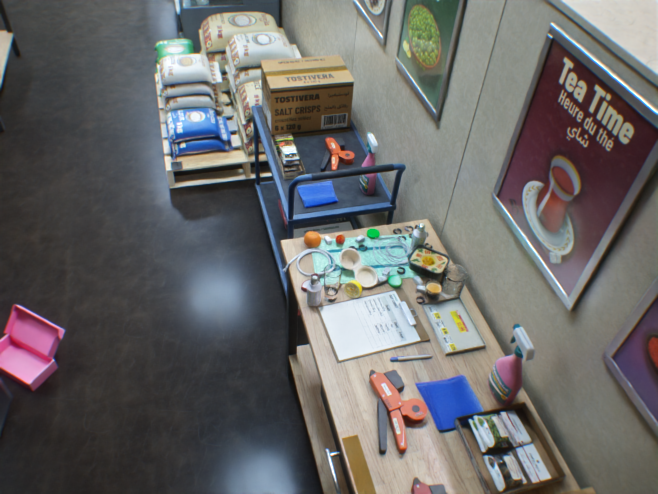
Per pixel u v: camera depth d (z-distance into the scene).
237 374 2.709
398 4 2.262
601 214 1.308
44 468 2.344
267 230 3.174
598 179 1.300
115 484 2.316
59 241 3.244
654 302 1.192
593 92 1.273
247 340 2.849
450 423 1.627
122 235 3.308
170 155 3.657
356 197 2.556
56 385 2.611
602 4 1.331
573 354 1.500
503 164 1.670
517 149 1.597
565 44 1.331
